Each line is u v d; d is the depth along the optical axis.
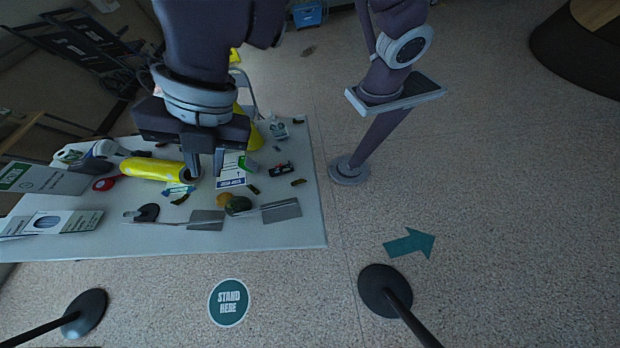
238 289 1.021
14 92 1.407
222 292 1.024
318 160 1.427
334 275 0.995
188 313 0.992
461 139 1.352
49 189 0.605
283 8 0.116
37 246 0.587
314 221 0.507
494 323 0.812
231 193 0.595
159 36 3.045
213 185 0.622
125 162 0.594
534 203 1.052
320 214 0.517
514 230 0.994
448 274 0.929
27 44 1.495
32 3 1.581
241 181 0.612
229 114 0.165
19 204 0.699
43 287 1.180
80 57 1.685
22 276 1.241
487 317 0.826
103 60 1.739
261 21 0.111
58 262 1.261
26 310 1.117
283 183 0.588
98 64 1.781
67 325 1.007
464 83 1.671
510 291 0.862
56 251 0.567
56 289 1.161
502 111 1.439
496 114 1.432
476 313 0.838
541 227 0.984
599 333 0.755
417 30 0.262
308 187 0.568
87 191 0.687
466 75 1.726
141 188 0.659
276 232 0.505
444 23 2.312
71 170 0.644
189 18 0.093
